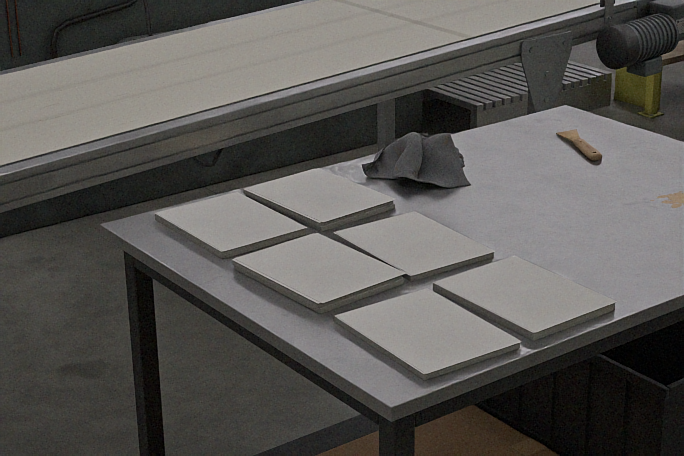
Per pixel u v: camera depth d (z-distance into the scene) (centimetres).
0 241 467.1
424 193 276.1
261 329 221.2
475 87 579.0
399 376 204.3
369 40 349.5
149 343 269.9
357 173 287.8
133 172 294.1
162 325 404.7
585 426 282.6
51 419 354.2
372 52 339.6
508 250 248.3
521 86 579.4
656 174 284.6
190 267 243.2
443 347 210.3
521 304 223.3
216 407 358.8
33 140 292.8
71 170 285.0
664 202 269.6
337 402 360.3
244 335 232.7
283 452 295.5
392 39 349.2
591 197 272.7
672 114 589.9
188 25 488.9
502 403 304.5
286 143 530.7
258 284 235.9
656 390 263.3
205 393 365.9
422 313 221.6
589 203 269.6
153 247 252.0
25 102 317.5
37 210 474.7
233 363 381.6
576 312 220.2
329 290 228.5
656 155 295.8
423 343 211.7
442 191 277.1
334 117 541.1
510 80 588.2
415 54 337.2
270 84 320.0
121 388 369.1
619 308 225.0
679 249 247.6
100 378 374.6
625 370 268.9
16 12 448.0
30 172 279.5
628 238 252.7
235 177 521.0
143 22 477.8
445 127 577.5
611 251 247.2
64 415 356.0
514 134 310.6
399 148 287.1
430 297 227.2
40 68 342.4
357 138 551.4
